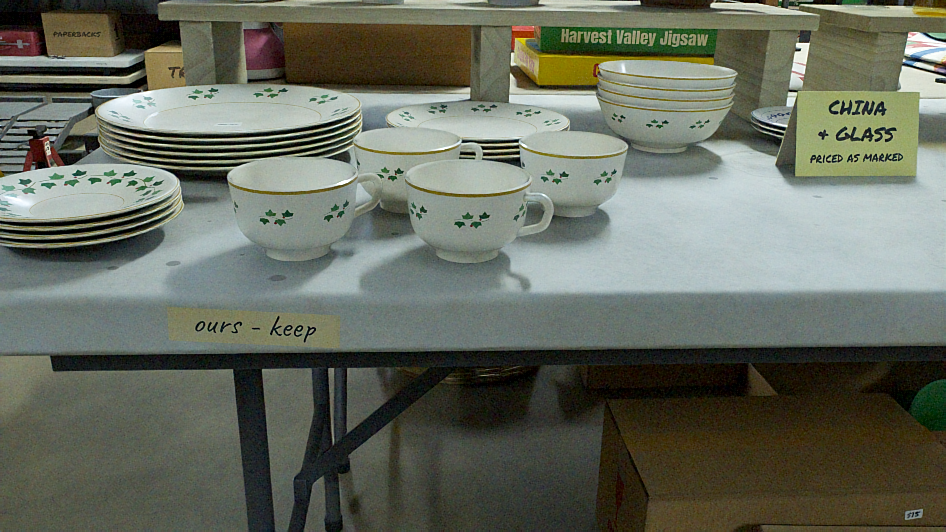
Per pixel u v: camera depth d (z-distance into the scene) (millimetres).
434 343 546
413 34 1272
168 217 607
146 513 1448
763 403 1379
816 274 580
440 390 1866
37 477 1537
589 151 731
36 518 1430
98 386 1851
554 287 548
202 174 765
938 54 1579
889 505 1182
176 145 725
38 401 1786
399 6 991
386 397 1832
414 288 542
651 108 856
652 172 832
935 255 622
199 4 958
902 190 789
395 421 1742
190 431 1690
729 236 653
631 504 1223
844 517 1183
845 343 567
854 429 1309
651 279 565
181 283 542
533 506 1488
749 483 1172
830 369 1844
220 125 812
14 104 4013
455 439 1683
